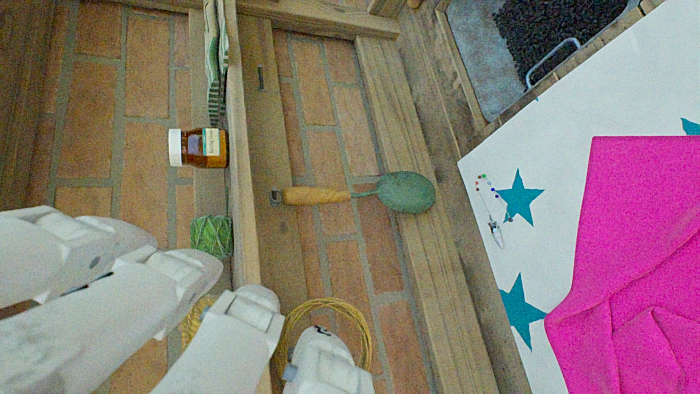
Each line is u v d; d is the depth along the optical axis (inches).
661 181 13.85
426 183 24.02
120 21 24.23
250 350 2.28
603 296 15.35
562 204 17.67
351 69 30.50
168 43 24.94
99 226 3.13
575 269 17.11
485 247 22.54
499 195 21.37
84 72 21.96
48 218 2.66
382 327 22.46
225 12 18.65
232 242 16.92
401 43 30.97
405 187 23.05
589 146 16.36
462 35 25.31
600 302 15.73
